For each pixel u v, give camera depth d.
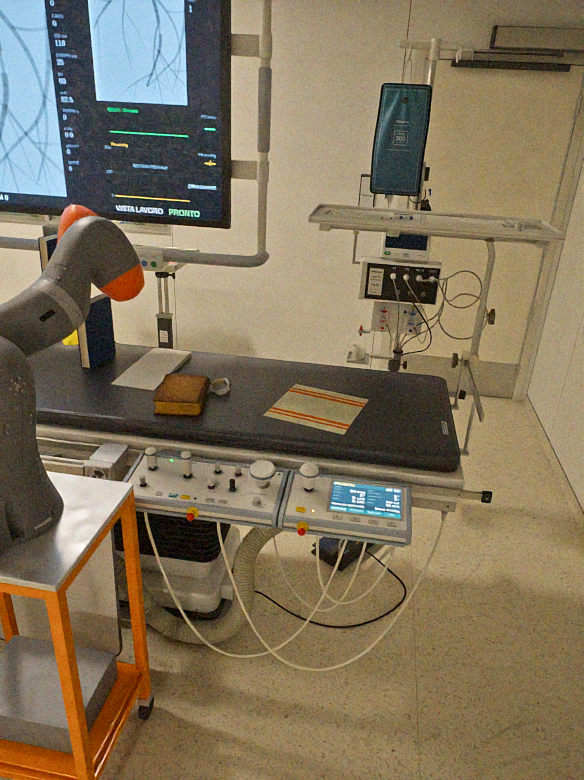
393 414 1.903
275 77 3.491
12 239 2.157
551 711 1.944
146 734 1.805
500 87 3.346
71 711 1.334
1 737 1.543
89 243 1.348
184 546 2.146
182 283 4.121
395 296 2.432
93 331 2.079
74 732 1.366
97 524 1.349
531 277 3.760
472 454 3.418
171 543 2.155
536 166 3.488
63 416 1.815
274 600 2.324
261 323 4.160
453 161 3.543
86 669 1.635
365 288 2.436
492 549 2.667
